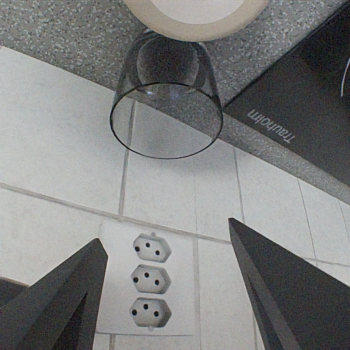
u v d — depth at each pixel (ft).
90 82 0.913
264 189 1.231
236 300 0.860
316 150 1.240
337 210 1.634
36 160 0.685
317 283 0.166
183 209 0.904
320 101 0.978
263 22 0.738
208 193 1.006
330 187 1.580
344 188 1.595
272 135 1.153
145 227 0.792
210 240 0.912
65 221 0.664
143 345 0.631
